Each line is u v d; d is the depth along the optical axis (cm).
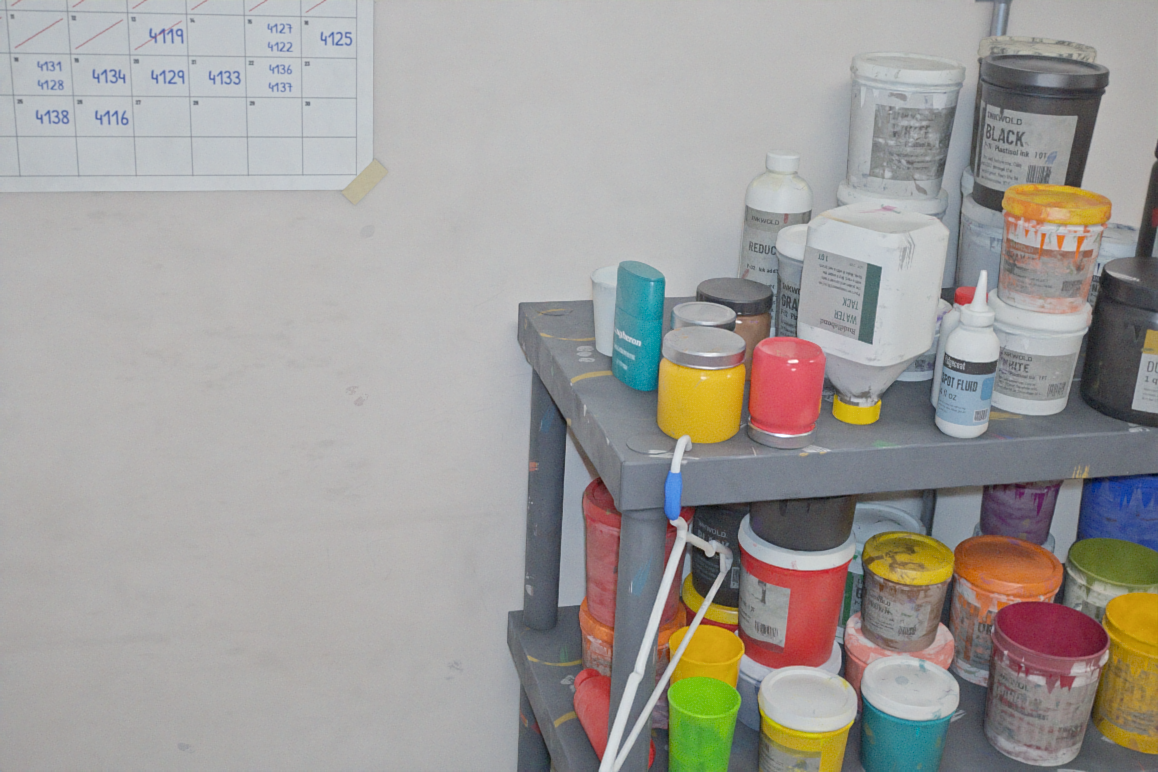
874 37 165.3
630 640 131.8
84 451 160.3
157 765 176.7
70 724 171.9
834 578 147.7
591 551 156.3
